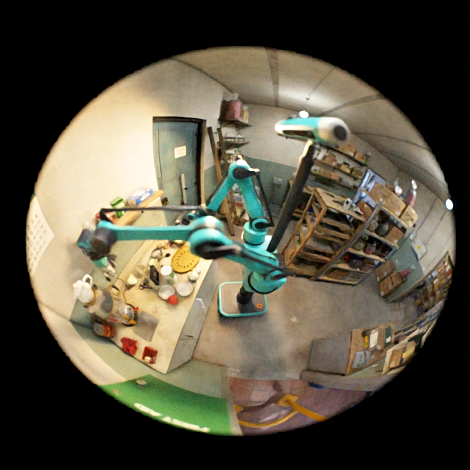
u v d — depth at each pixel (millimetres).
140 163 651
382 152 1335
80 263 370
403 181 1348
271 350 1220
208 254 325
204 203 2119
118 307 456
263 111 1763
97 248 238
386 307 1514
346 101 413
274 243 723
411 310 1162
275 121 1914
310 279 2011
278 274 547
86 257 419
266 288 632
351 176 2322
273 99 1206
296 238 1927
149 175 799
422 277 740
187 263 1022
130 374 189
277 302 1734
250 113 1855
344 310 1617
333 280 1925
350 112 631
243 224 2839
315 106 995
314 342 1230
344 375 410
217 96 884
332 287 1950
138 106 282
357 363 435
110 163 412
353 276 1792
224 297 1490
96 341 250
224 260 2155
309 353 1149
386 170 1669
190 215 736
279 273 548
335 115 1013
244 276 880
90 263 452
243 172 538
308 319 1546
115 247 672
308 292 1872
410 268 1136
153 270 806
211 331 1355
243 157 2514
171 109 547
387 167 1589
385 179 1863
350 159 2014
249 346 1256
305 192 2536
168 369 433
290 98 986
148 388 111
